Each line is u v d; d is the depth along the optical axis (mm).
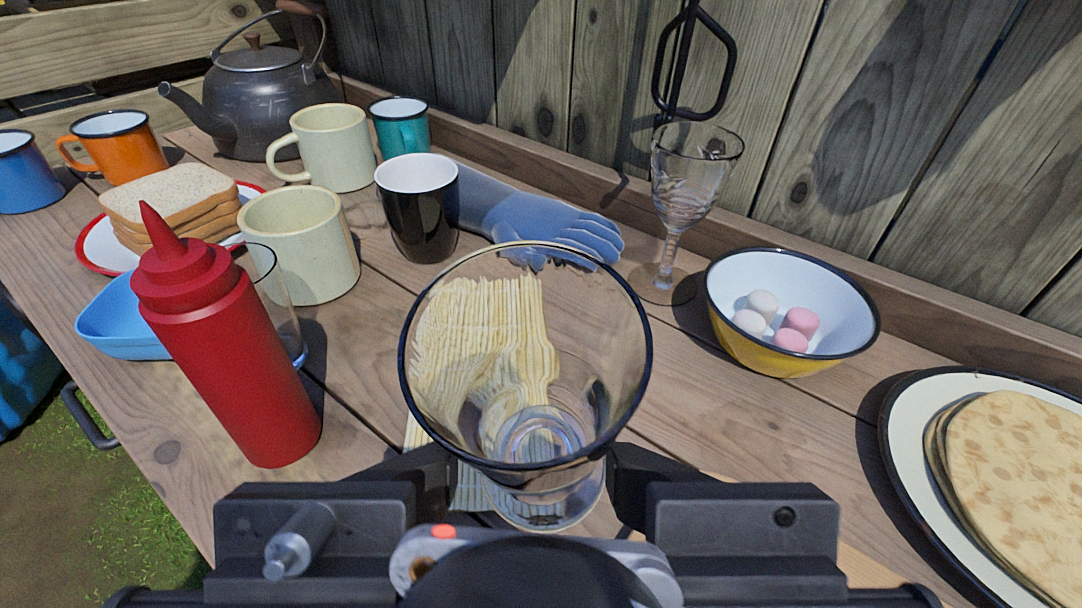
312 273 465
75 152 737
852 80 424
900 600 106
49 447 1322
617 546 95
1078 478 343
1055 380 420
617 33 530
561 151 657
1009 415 382
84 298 490
